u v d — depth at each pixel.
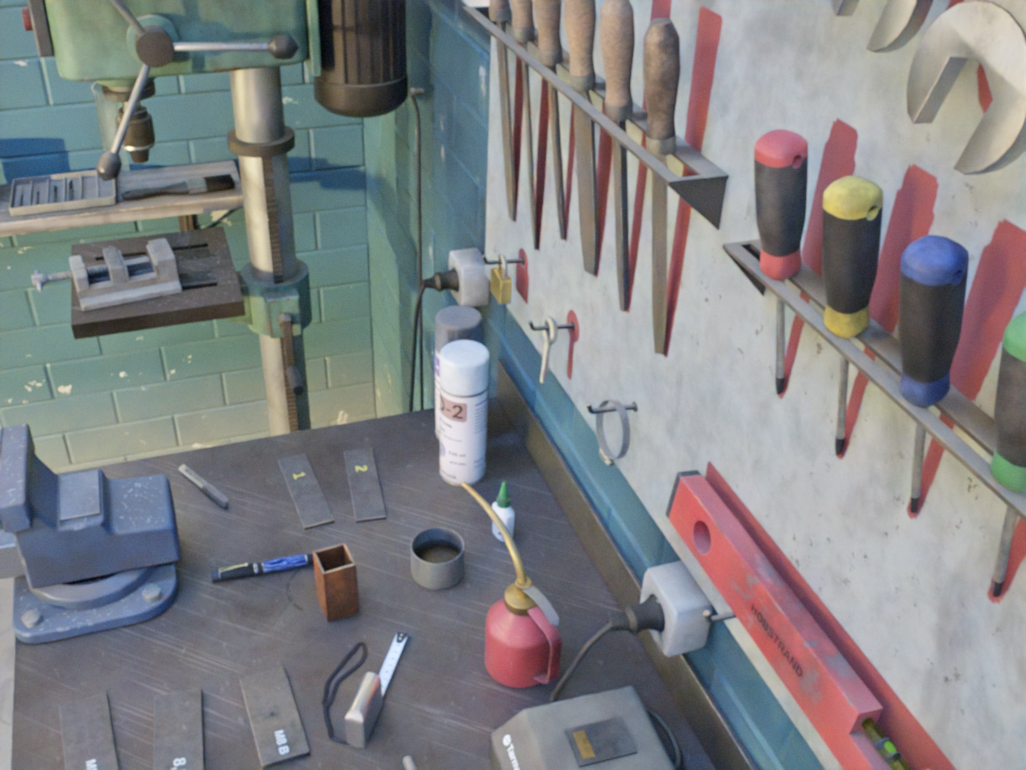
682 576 1.038
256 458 1.444
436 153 1.725
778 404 0.783
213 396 2.523
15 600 1.178
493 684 1.133
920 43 0.509
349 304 2.512
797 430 0.764
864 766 0.684
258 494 1.380
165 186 2.044
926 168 0.588
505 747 1.009
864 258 0.594
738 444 0.851
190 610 1.203
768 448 0.807
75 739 1.038
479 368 1.310
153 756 1.027
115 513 1.185
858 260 0.593
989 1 0.466
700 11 0.793
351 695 1.112
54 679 1.110
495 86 1.283
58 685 1.103
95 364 2.365
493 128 1.317
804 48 0.678
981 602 0.603
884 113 0.614
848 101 0.644
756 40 0.729
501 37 1.084
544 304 1.244
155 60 1.410
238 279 1.787
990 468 0.524
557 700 1.118
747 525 0.858
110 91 1.521
